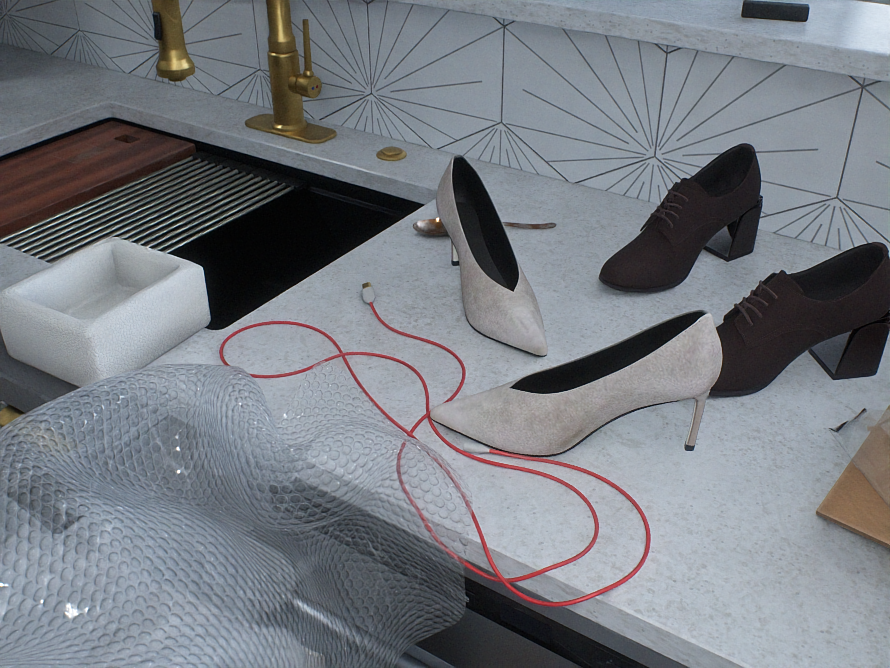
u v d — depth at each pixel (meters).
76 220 1.363
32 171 1.485
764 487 0.802
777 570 0.722
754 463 0.829
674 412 0.892
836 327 0.894
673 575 0.719
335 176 1.434
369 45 1.443
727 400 0.908
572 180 1.347
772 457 0.836
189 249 1.710
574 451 0.844
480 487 0.804
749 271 1.126
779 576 0.717
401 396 0.915
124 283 1.048
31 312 0.912
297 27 1.507
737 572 0.721
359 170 1.400
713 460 0.833
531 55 1.292
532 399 0.818
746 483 0.807
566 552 0.739
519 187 1.338
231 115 1.598
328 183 1.452
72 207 1.395
